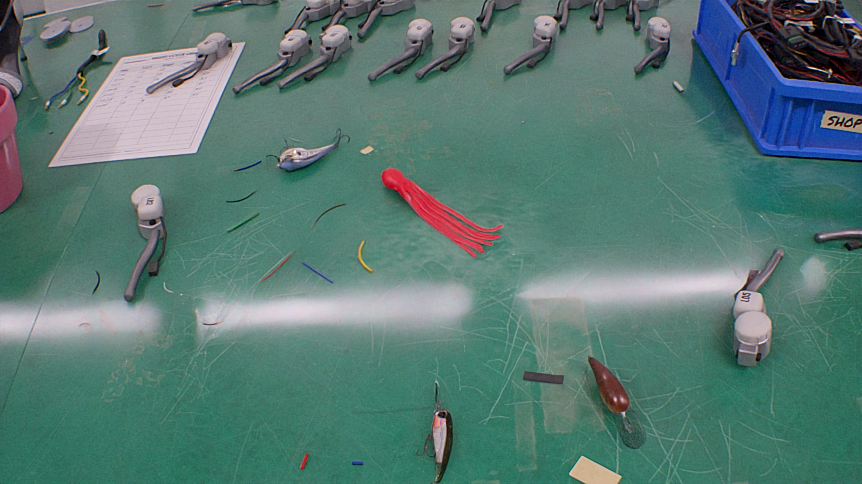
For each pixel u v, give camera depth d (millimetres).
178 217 724
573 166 767
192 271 662
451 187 744
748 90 821
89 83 980
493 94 884
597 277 641
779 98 731
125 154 818
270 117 863
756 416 518
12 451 504
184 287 646
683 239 675
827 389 530
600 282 636
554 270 649
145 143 834
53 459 501
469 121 838
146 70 988
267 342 595
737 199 720
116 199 754
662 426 519
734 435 507
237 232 702
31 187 783
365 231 697
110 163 809
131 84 958
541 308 615
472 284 639
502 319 607
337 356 582
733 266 645
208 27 1093
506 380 560
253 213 724
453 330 600
